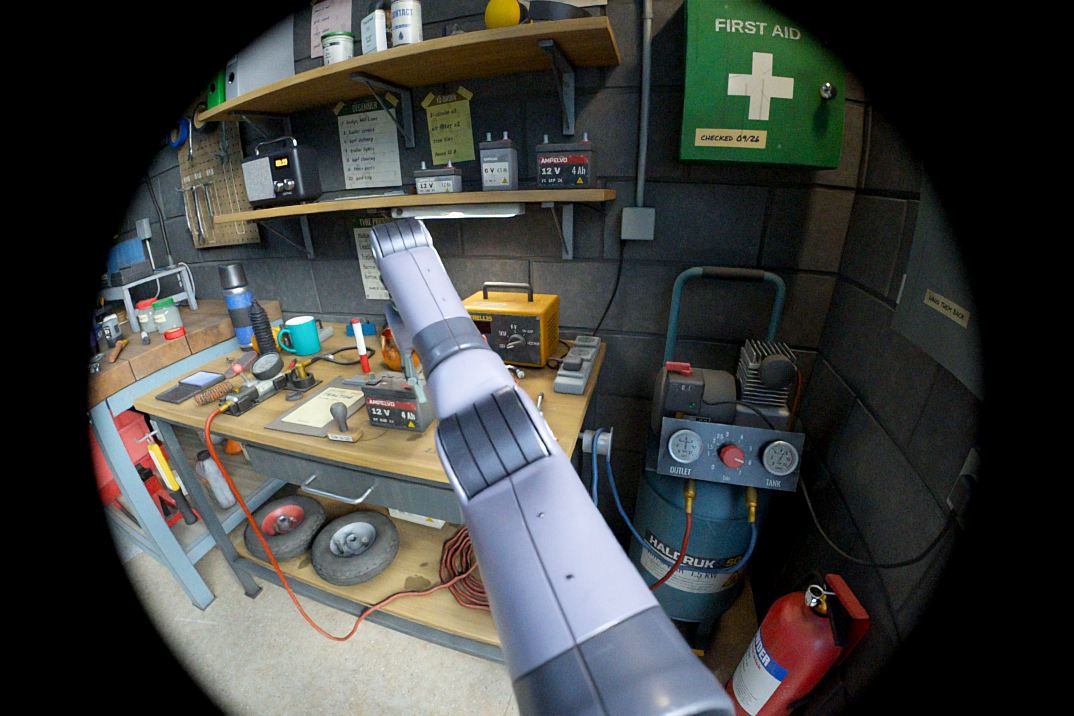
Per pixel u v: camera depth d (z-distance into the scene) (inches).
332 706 36.50
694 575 35.38
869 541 25.22
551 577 7.26
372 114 39.65
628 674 5.49
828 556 30.84
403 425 28.30
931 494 19.51
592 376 36.21
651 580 38.98
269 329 37.89
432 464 24.95
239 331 43.06
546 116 35.83
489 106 36.65
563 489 9.49
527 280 43.80
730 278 34.92
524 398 11.76
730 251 36.88
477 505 10.36
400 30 28.12
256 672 38.73
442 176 33.43
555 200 30.14
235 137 44.03
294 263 51.45
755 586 47.49
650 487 35.80
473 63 31.04
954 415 18.18
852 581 26.38
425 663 41.46
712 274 35.12
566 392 33.08
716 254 37.37
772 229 34.92
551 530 8.23
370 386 27.56
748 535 33.19
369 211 35.92
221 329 45.97
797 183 32.73
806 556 35.02
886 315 26.32
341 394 33.38
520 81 34.91
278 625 44.52
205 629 42.54
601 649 5.92
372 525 46.37
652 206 37.05
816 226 33.66
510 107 36.23
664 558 36.47
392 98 38.36
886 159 25.46
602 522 9.09
